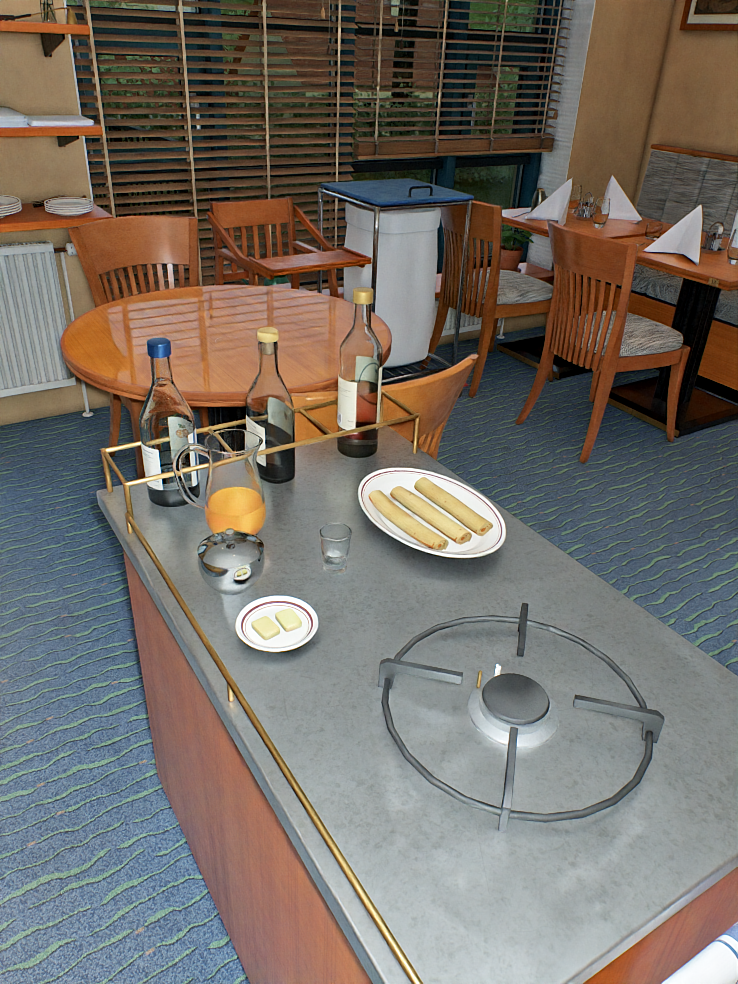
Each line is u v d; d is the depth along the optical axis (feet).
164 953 4.647
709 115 13.496
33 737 6.026
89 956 4.615
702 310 11.054
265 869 3.190
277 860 2.980
